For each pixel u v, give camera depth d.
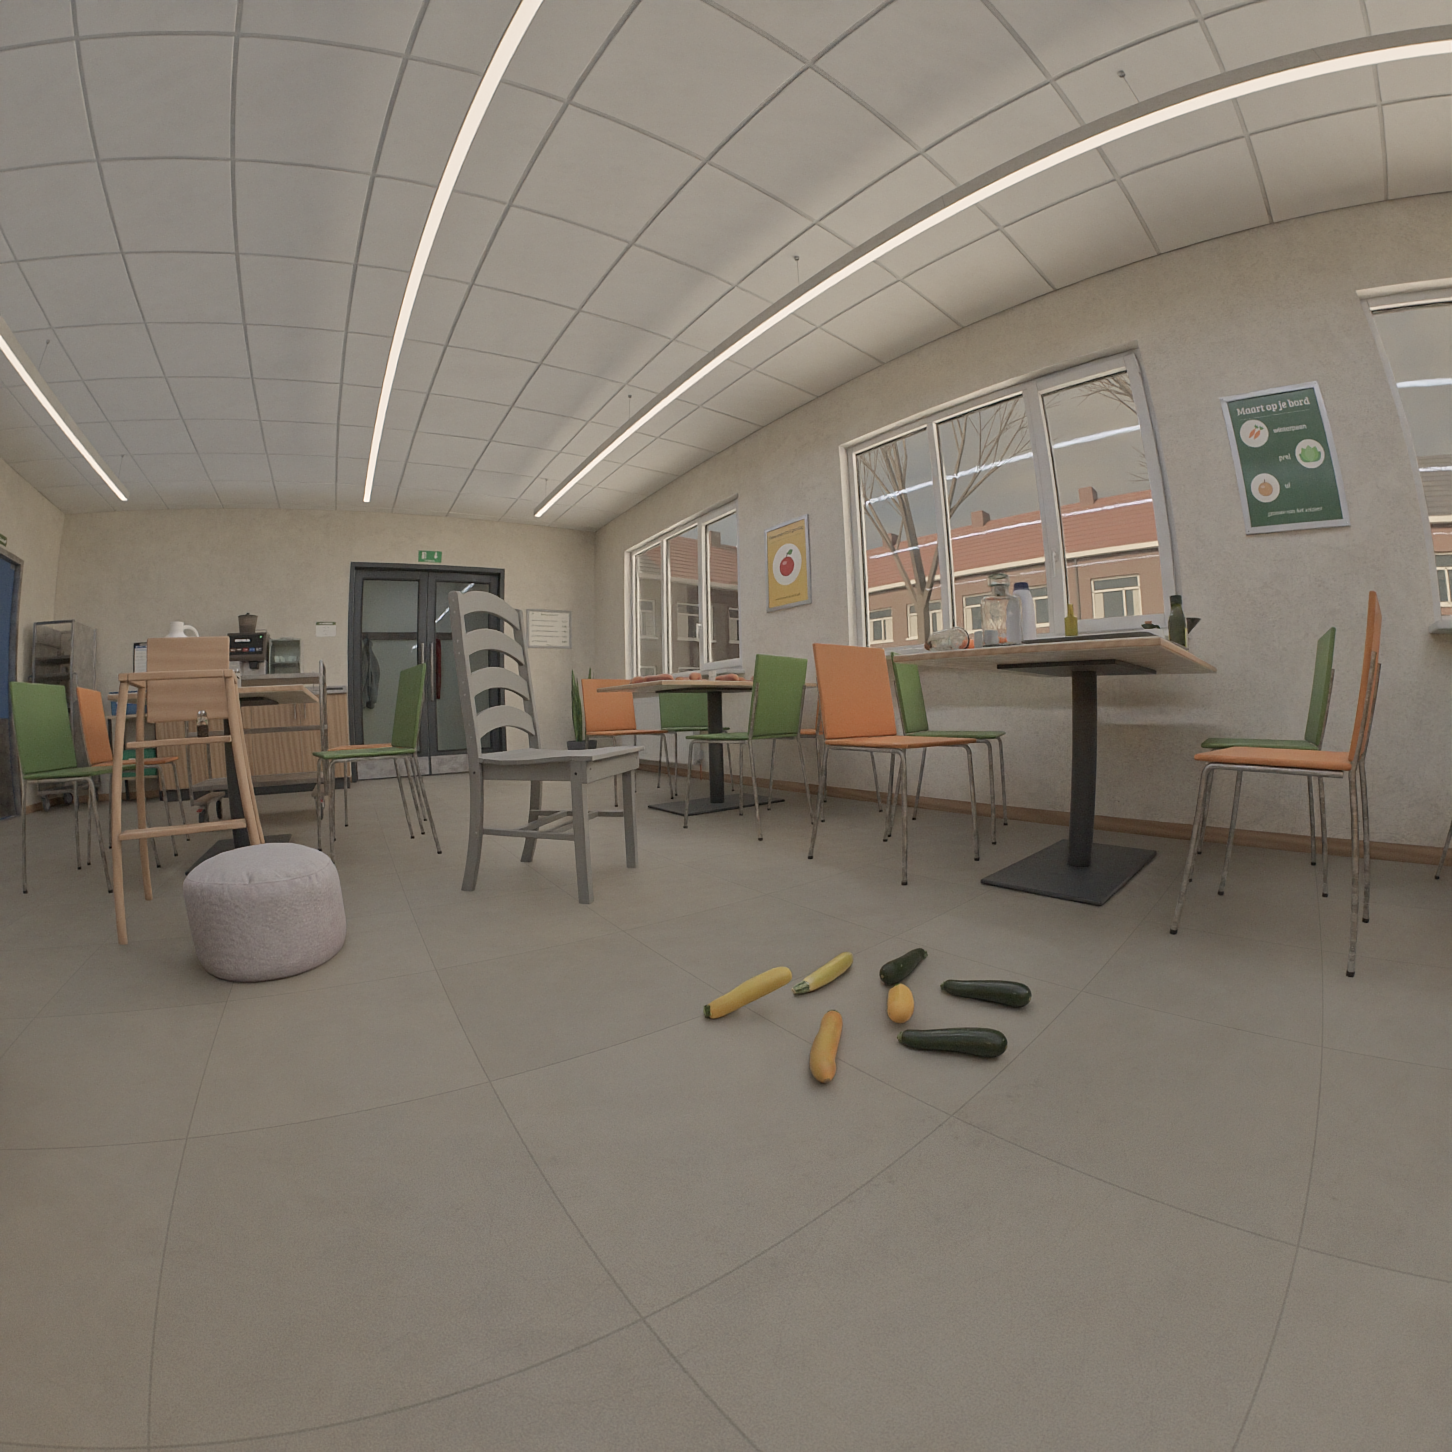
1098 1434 0.200
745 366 3.208
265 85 0.707
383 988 1.061
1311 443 1.417
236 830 2.046
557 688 6.406
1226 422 1.687
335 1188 0.493
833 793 3.774
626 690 3.341
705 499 4.735
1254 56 0.518
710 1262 0.467
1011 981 0.993
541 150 1.407
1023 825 2.612
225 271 1.486
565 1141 0.662
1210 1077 0.633
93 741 1.706
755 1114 0.735
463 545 5.632
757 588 4.269
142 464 2.787
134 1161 0.399
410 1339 0.317
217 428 2.747
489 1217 0.505
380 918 1.483
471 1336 0.339
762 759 4.345
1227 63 0.602
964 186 1.416
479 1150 0.622
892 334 2.785
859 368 3.188
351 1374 0.258
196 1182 0.417
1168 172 1.198
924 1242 0.472
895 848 2.316
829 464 3.589
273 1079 0.678
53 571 2.904
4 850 1.583
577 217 1.816
